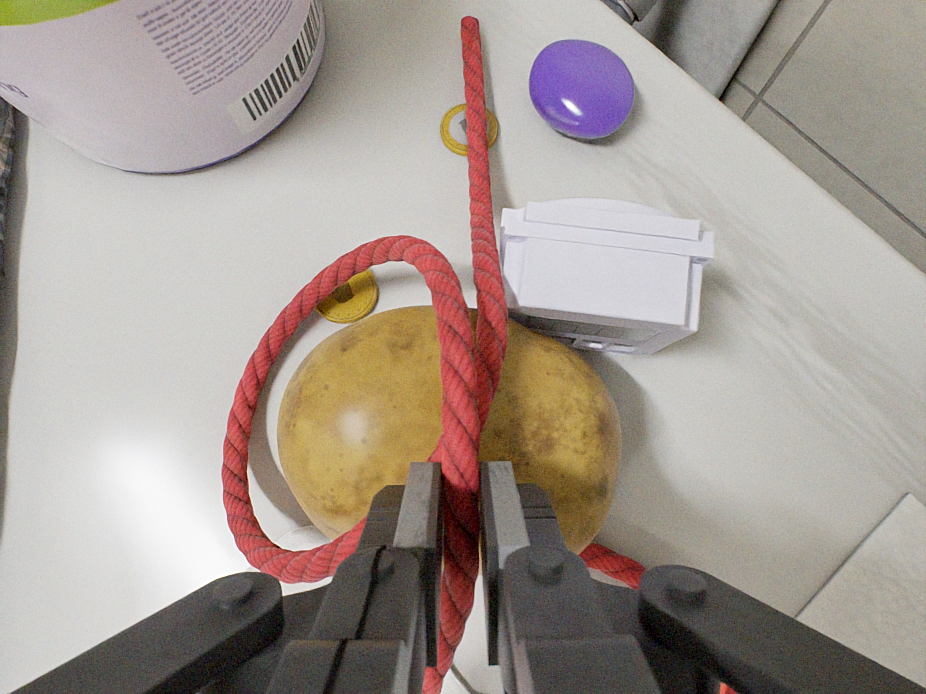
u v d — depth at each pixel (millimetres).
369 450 132
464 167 223
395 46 237
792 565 186
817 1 280
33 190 222
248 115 207
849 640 178
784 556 186
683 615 71
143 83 173
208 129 202
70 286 212
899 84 277
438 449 127
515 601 74
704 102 229
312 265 213
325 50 237
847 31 279
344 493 135
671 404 199
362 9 242
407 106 230
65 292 212
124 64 164
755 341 204
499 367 134
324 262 213
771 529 188
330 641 61
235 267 213
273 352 198
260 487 194
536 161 223
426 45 237
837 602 181
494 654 93
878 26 267
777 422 197
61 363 205
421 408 134
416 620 81
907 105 281
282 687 54
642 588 77
